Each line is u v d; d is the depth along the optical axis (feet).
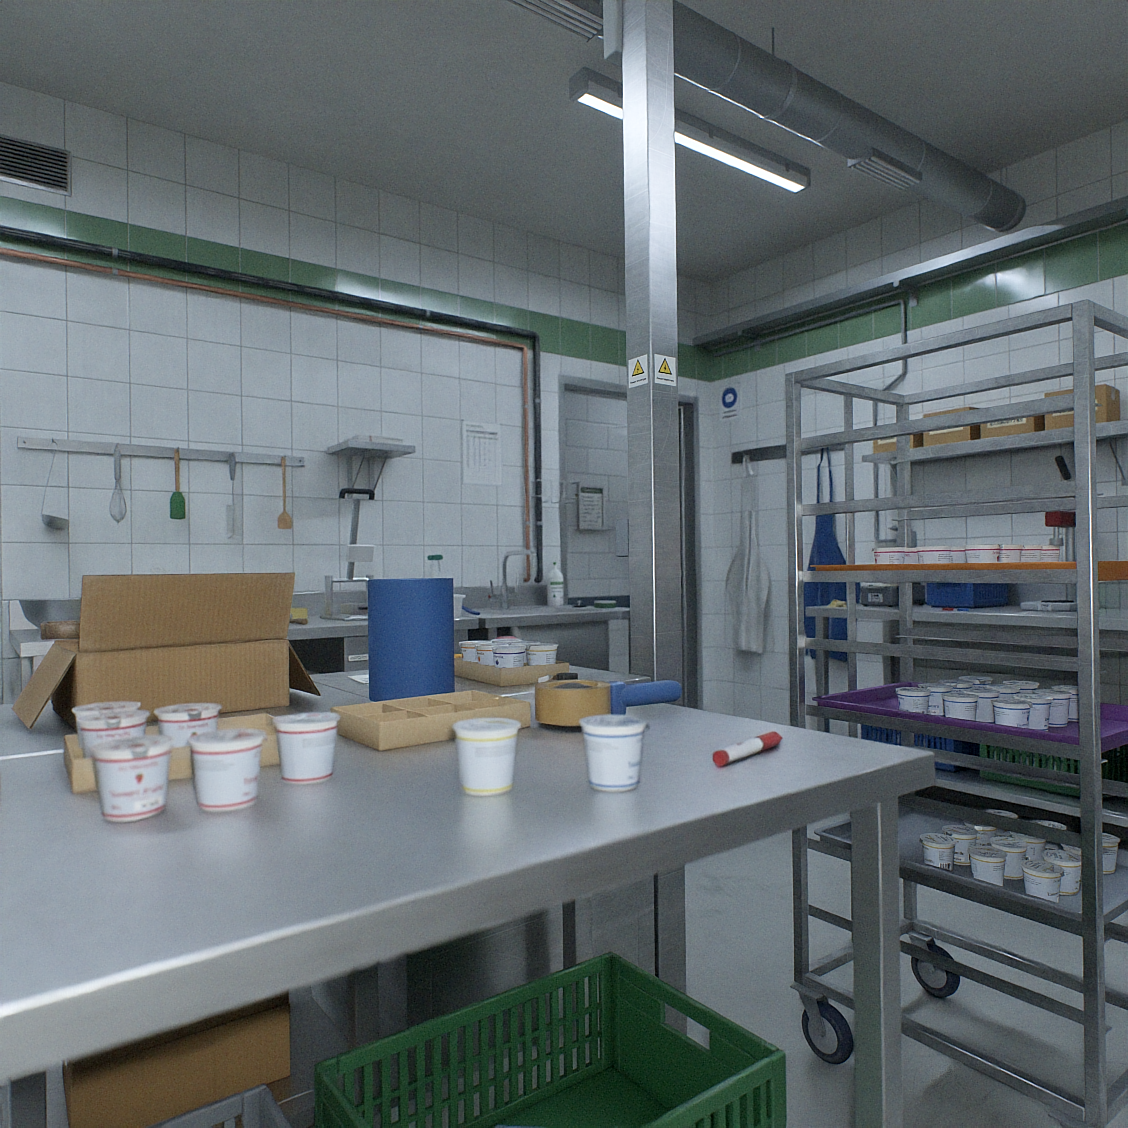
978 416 4.964
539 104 9.839
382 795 2.664
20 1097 3.424
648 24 5.562
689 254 14.624
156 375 10.153
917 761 3.101
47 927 1.698
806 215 13.059
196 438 10.423
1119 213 10.076
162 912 1.766
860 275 13.423
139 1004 1.510
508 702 3.930
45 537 9.433
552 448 13.788
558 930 4.979
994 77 9.414
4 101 9.247
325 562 11.413
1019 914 4.793
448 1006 4.523
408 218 12.239
